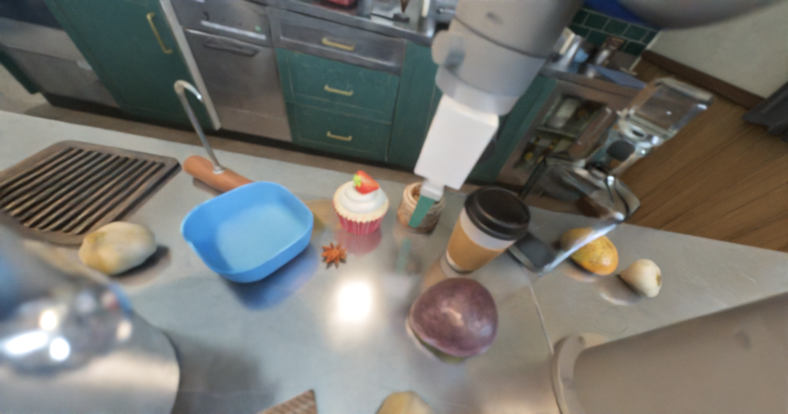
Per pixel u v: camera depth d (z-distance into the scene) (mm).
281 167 351
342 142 1592
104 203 256
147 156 306
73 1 1094
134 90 1390
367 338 224
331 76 1287
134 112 1490
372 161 1777
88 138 314
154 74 1319
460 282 230
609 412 190
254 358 197
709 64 1296
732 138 1163
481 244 231
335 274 259
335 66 1245
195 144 1591
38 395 84
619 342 210
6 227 85
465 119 178
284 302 230
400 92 1329
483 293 221
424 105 1382
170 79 1335
